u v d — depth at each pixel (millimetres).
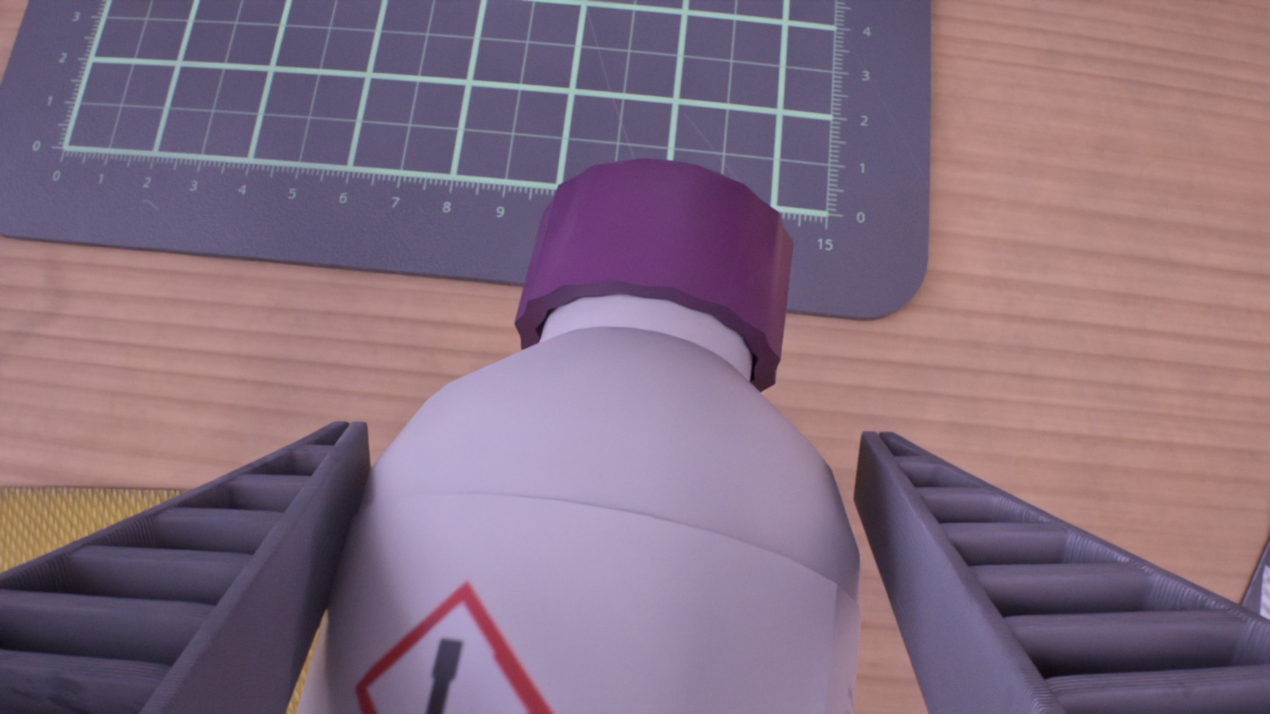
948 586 88
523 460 94
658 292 118
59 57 242
